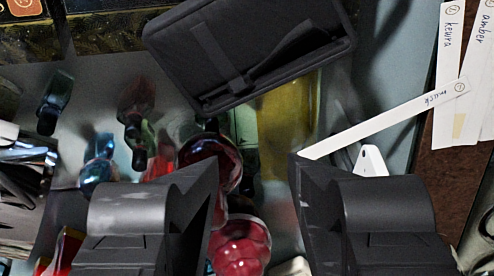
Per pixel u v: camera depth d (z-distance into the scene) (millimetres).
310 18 375
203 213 175
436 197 524
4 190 389
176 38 387
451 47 410
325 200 136
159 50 396
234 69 402
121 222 125
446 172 501
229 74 405
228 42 388
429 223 115
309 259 163
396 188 119
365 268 106
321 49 398
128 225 125
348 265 118
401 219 116
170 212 129
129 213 125
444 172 501
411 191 118
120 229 125
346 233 118
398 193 118
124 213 126
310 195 155
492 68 421
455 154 486
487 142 476
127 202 127
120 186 131
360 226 117
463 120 456
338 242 159
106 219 126
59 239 547
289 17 374
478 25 398
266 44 389
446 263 104
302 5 369
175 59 399
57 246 542
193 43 389
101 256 117
